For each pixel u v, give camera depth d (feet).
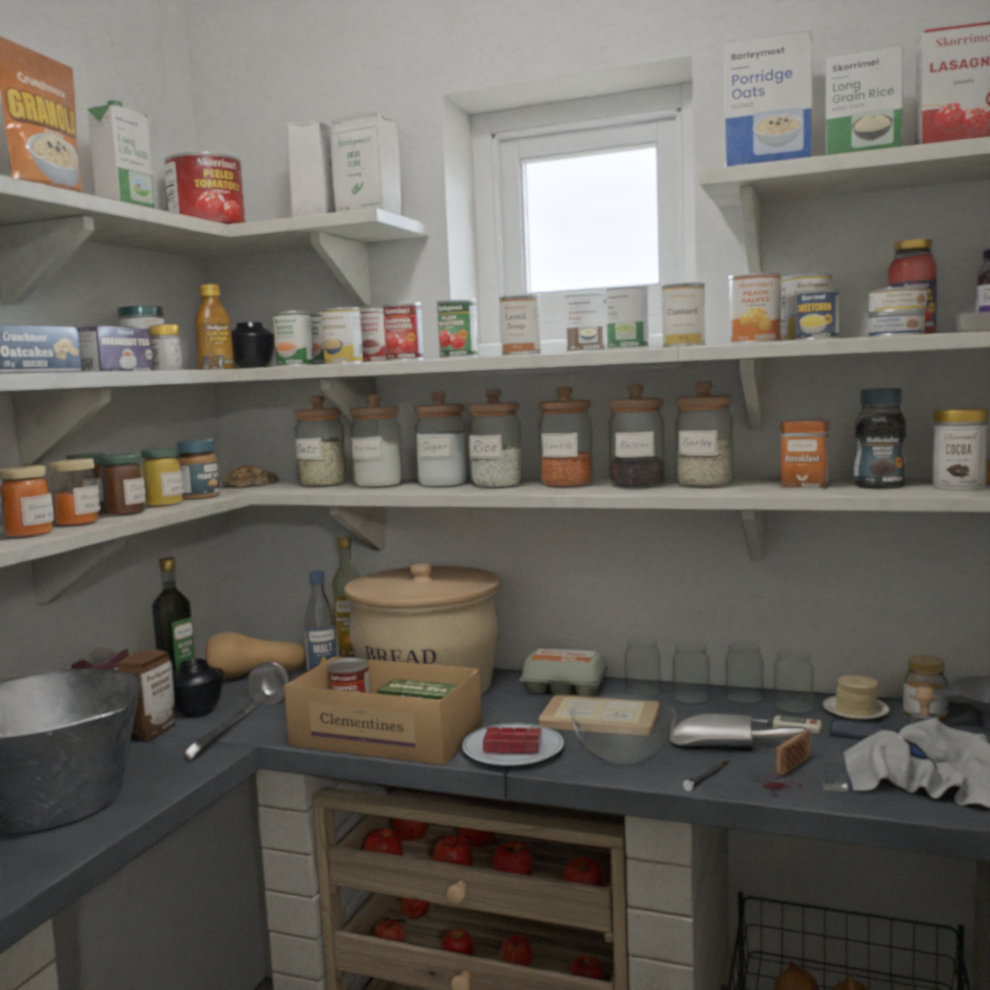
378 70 6.235
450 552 6.549
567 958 5.464
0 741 4.175
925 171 4.783
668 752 4.983
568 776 4.744
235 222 6.211
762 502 5.008
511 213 6.673
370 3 6.189
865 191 5.287
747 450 5.746
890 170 4.717
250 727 5.612
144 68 6.289
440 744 4.931
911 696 5.285
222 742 5.417
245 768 5.212
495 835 5.881
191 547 6.772
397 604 5.574
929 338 4.617
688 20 5.518
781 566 5.772
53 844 4.270
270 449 6.947
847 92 4.851
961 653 5.483
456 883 5.130
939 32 4.686
